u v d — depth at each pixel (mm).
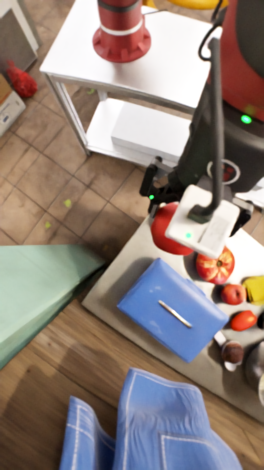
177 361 599
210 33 151
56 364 326
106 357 448
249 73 108
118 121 1190
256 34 91
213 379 596
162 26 643
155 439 177
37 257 609
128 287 609
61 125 1450
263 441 494
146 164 1292
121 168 1435
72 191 1428
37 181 1431
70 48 639
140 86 631
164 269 529
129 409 215
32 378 265
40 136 1446
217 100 82
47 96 1461
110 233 1416
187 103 629
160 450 167
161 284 527
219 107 82
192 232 132
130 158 1294
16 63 1352
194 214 116
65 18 1496
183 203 134
